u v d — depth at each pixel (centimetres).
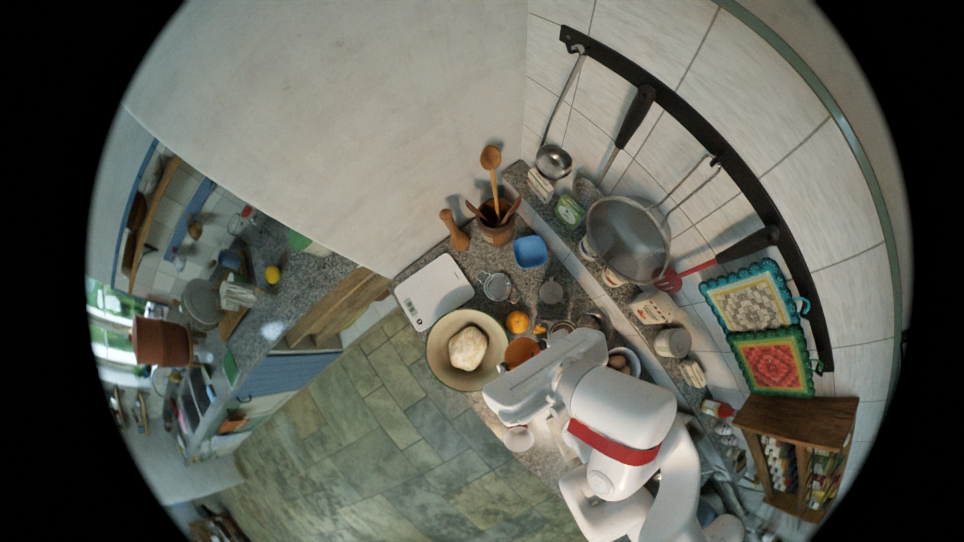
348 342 152.8
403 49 25.2
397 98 32.2
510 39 33.3
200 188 48.3
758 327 25.9
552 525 123.3
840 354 10.3
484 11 25.5
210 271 75.8
